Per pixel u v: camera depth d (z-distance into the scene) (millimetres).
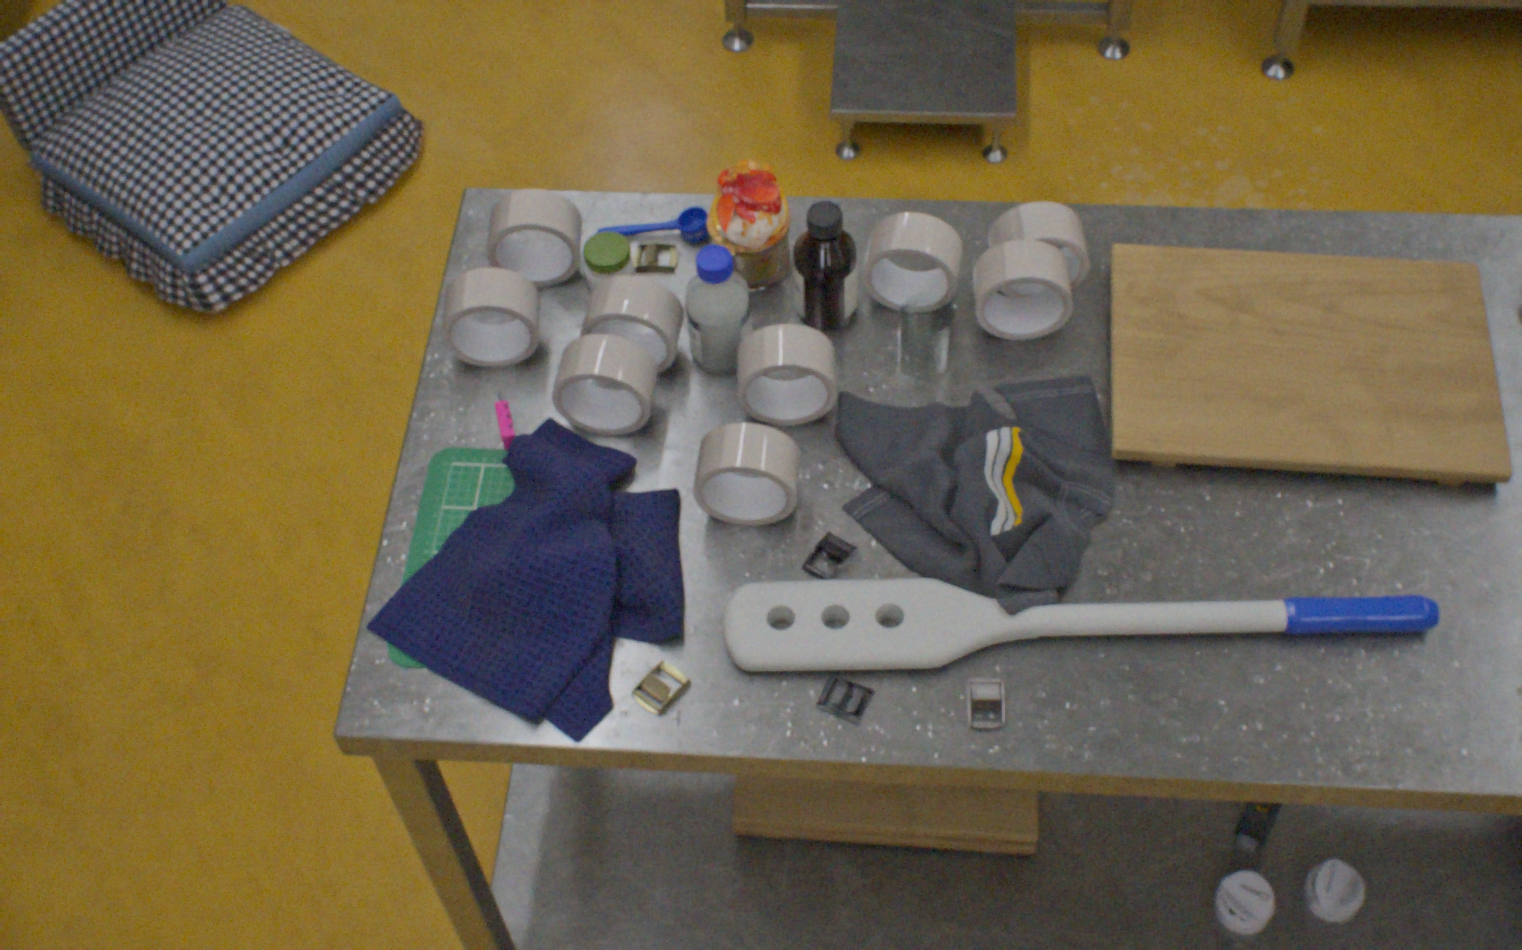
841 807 2095
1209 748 1489
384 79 3320
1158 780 1480
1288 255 1770
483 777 2464
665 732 1517
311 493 2763
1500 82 3204
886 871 2109
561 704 1529
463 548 1615
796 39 3343
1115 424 1655
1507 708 1500
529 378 1752
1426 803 1478
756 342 1658
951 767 1490
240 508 2751
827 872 2111
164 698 2557
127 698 2560
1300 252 1812
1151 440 1642
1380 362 1686
